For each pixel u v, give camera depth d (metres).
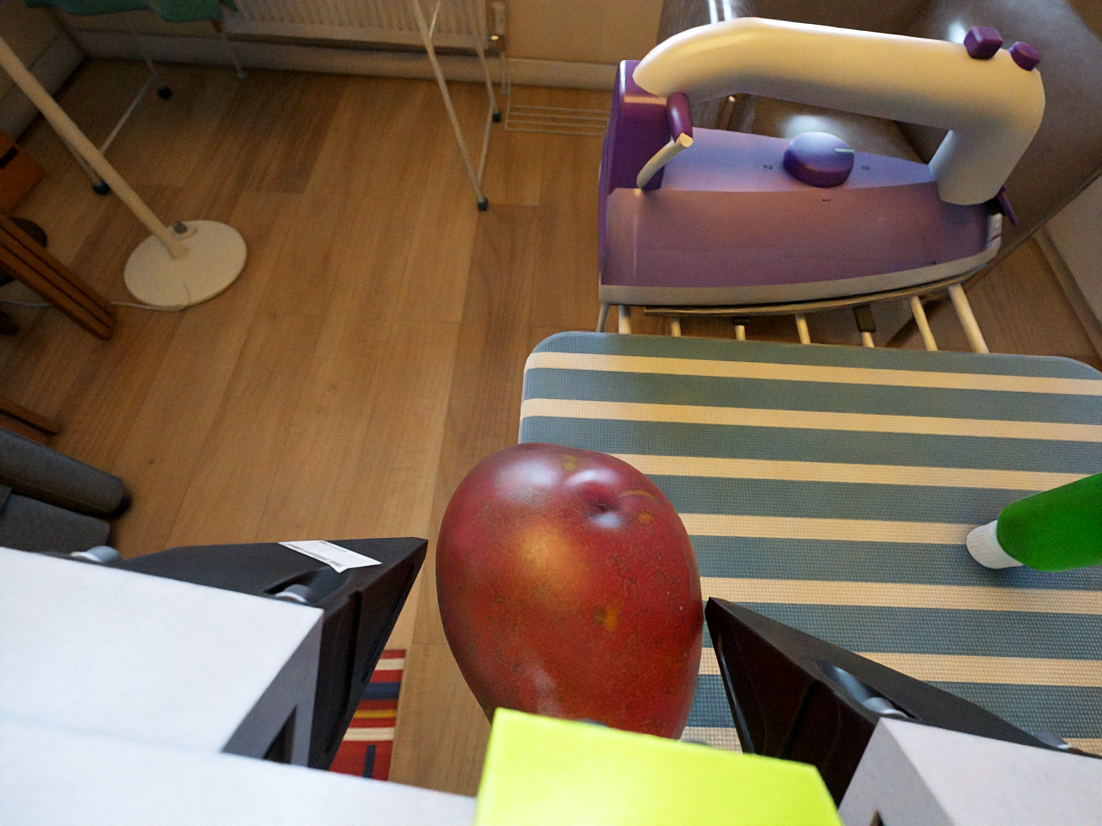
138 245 1.476
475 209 1.606
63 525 0.945
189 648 0.053
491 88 1.719
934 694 0.087
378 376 1.314
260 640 0.056
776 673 0.093
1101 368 1.437
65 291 1.211
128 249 1.468
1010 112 0.250
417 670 1.011
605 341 0.311
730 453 0.281
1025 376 0.314
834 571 0.254
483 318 1.413
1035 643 0.243
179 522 1.120
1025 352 1.450
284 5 1.642
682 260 0.300
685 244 0.293
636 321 1.433
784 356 0.312
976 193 0.289
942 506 0.272
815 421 0.292
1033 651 0.241
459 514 0.121
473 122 1.806
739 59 0.235
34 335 1.321
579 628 0.103
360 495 1.168
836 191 0.290
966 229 0.320
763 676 0.097
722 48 0.234
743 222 0.288
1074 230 1.513
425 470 1.203
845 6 1.077
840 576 0.253
